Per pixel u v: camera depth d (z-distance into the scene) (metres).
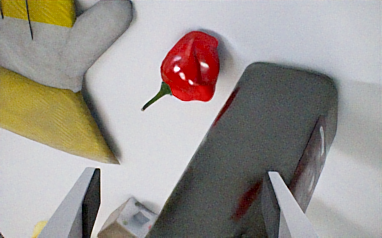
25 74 0.496
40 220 0.700
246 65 0.409
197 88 0.407
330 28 0.362
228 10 0.384
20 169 0.637
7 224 0.745
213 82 0.409
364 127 0.403
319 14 0.358
